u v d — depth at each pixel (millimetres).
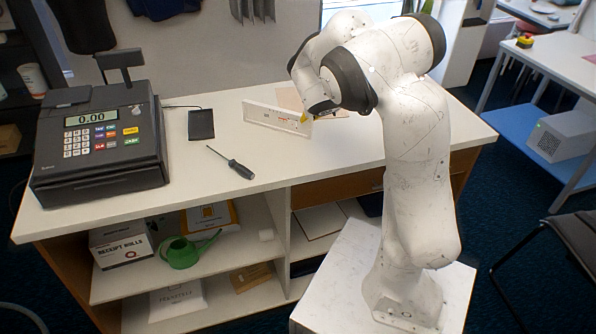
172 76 2915
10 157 2560
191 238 1541
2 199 2362
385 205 804
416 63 576
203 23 2723
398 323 907
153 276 1419
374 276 906
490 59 3809
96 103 1158
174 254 1386
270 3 2320
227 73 3040
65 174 1017
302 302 957
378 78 559
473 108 3190
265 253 1500
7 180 2493
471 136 1325
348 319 923
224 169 1187
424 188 631
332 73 566
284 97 1511
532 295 1878
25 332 1724
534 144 2383
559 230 1546
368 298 944
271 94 1536
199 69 2945
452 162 1412
